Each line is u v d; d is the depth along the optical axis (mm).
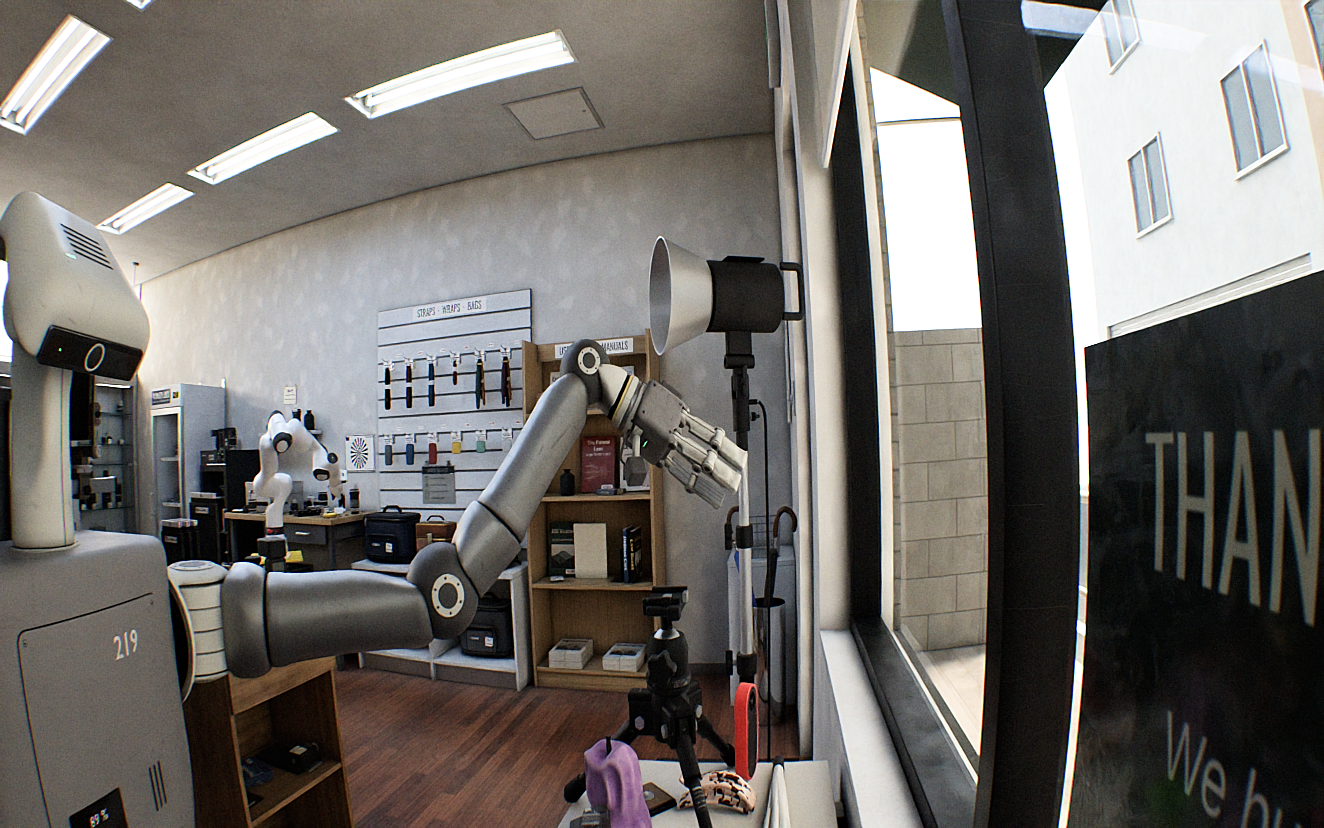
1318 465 129
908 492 3617
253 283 4363
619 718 3045
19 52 1401
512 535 750
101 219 3185
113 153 2487
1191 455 219
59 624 294
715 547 3623
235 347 4385
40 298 279
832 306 1400
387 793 2182
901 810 639
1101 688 301
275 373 4277
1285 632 142
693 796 691
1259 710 153
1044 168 403
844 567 1377
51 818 245
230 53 2128
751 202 3642
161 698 420
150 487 4619
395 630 659
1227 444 190
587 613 3738
